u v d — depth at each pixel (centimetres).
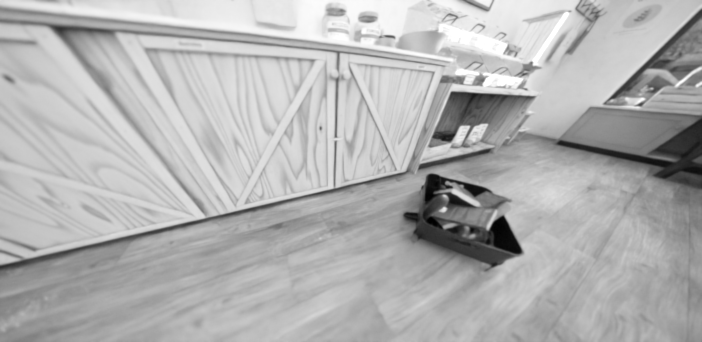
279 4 68.3
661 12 145.4
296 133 63.2
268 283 50.5
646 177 123.1
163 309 43.1
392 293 48.7
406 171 121.6
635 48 160.8
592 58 184.9
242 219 74.6
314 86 55.2
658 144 141.0
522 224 75.0
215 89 44.7
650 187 108.8
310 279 52.0
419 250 62.3
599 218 79.3
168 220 62.9
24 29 27.3
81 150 40.5
